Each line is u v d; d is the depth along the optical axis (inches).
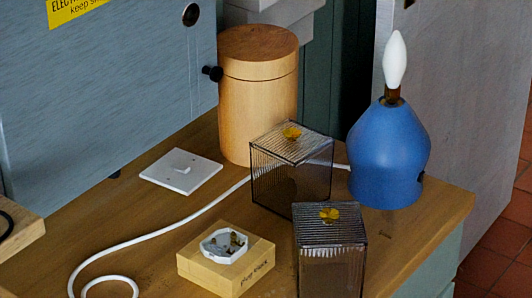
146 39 47.17
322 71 73.92
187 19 49.16
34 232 39.06
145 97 48.60
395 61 50.52
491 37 88.55
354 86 79.06
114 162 48.29
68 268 49.79
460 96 86.63
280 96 54.93
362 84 80.12
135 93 47.85
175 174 55.48
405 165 52.14
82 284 48.77
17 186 43.19
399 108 51.99
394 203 53.68
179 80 50.42
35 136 43.10
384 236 52.07
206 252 48.19
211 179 56.43
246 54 53.94
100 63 45.04
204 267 47.81
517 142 106.47
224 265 47.91
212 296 48.11
